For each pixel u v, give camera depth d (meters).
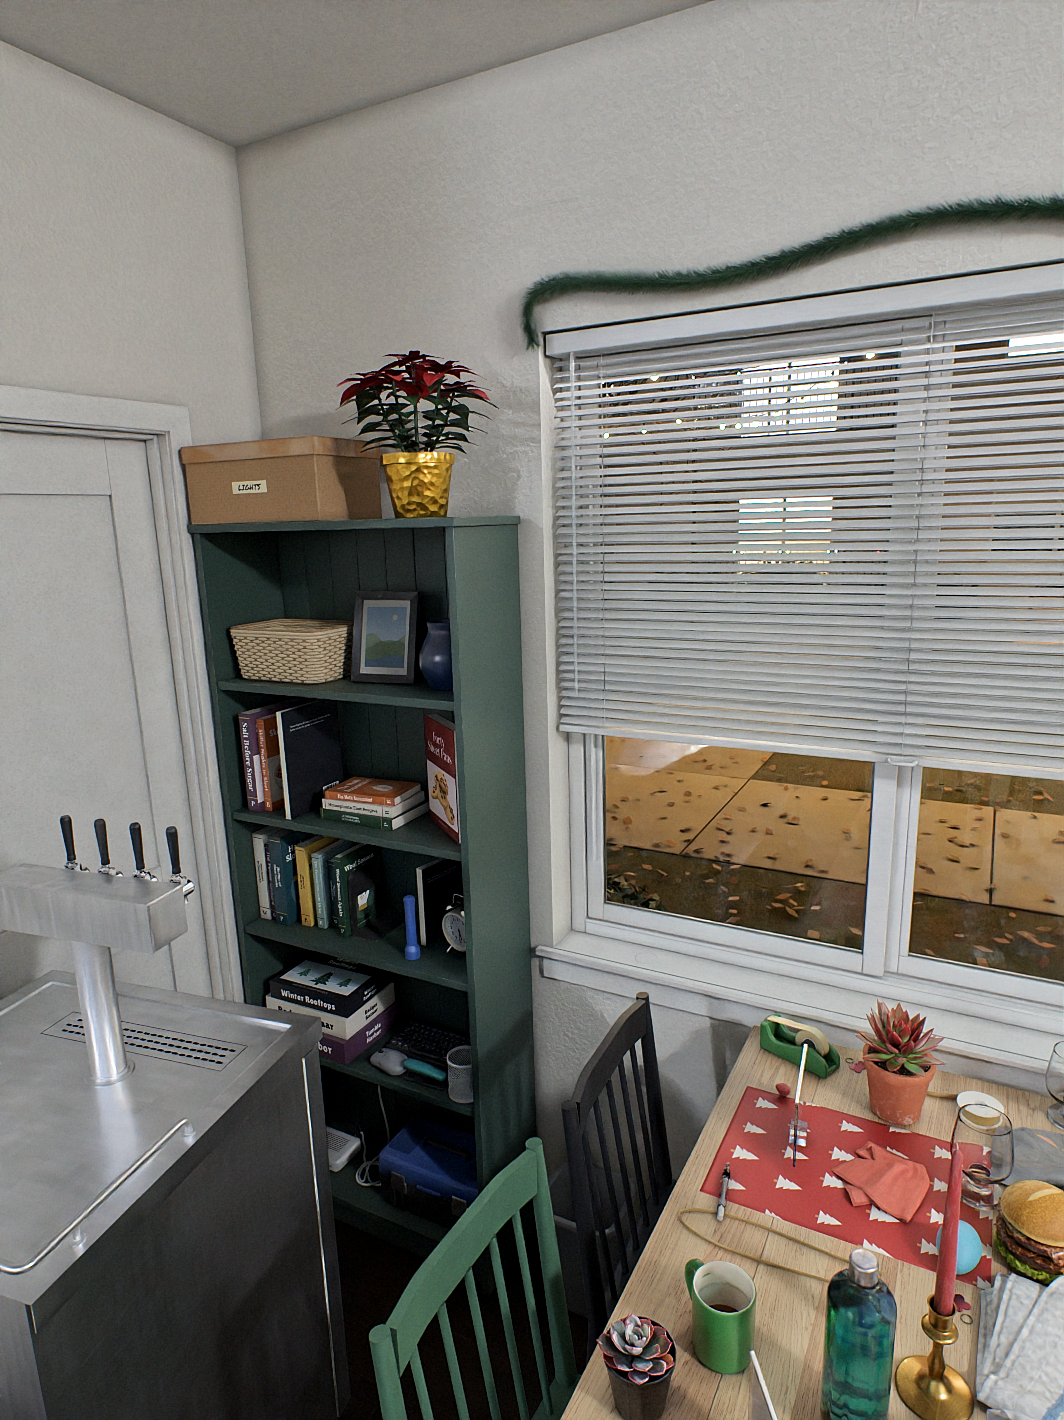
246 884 2.237
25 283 1.664
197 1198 1.274
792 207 1.540
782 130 1.522
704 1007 1.950
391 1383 1.039
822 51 1.469
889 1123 1.557
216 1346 1.332
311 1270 1.583
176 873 1.388
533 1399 1.848
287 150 2.004
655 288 1.653
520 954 2.093
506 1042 2.066
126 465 1.953
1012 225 1.397
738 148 1.560
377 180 1.912
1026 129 1.363
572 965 2.096
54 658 1.850
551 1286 1.377
